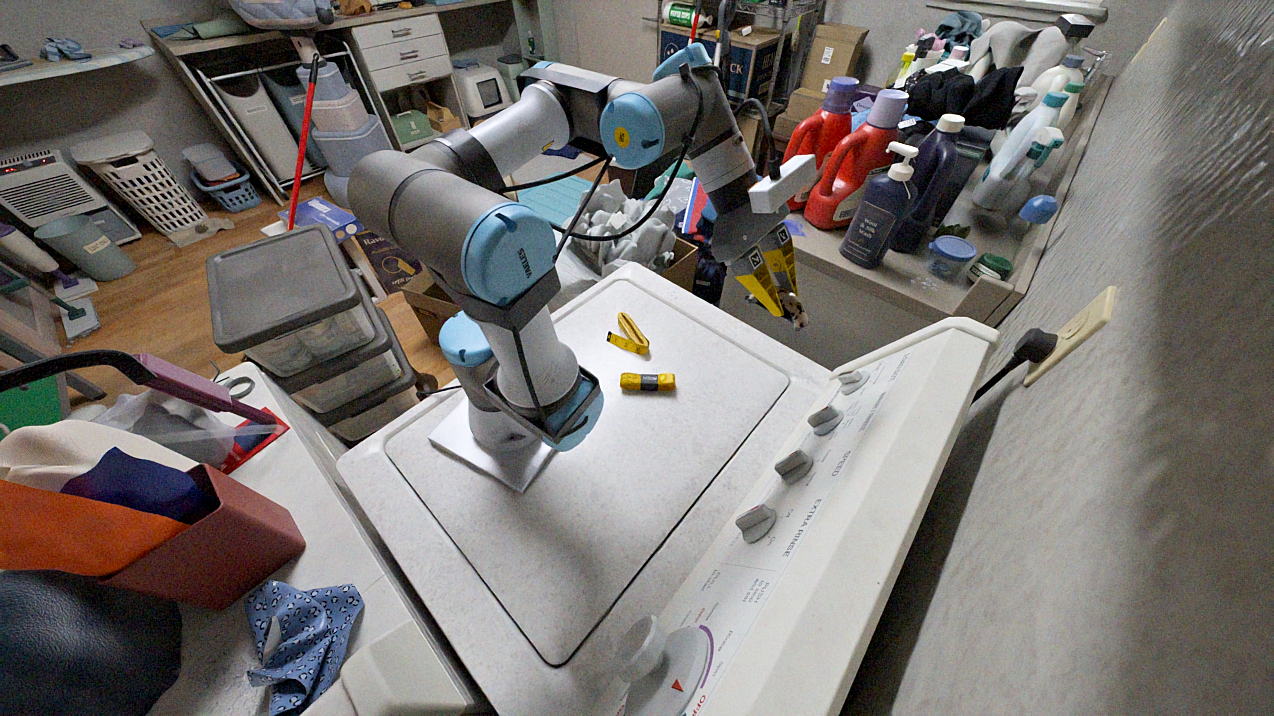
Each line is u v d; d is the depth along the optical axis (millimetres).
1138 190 552
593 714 433
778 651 314
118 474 379
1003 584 299
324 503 585
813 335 1165
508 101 3686
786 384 734
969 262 982
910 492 393
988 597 305
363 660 331
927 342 563
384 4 2835
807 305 1121
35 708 361
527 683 458
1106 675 189
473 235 270
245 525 462
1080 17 1249
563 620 496
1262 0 566
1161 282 355
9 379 376
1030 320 638
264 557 502
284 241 1185
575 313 848
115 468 376
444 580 525
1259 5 564
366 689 319
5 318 1794
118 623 433
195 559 439
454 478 613
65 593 407
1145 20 1497
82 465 413
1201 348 262
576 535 560
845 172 1007
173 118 2624
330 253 1145
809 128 994
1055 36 1254
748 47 2071
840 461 476
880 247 915
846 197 1005
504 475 602
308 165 2940
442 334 509
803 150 1066
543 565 536
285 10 2105
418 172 313
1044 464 347
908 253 1005
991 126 912
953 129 871
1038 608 253
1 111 2177
